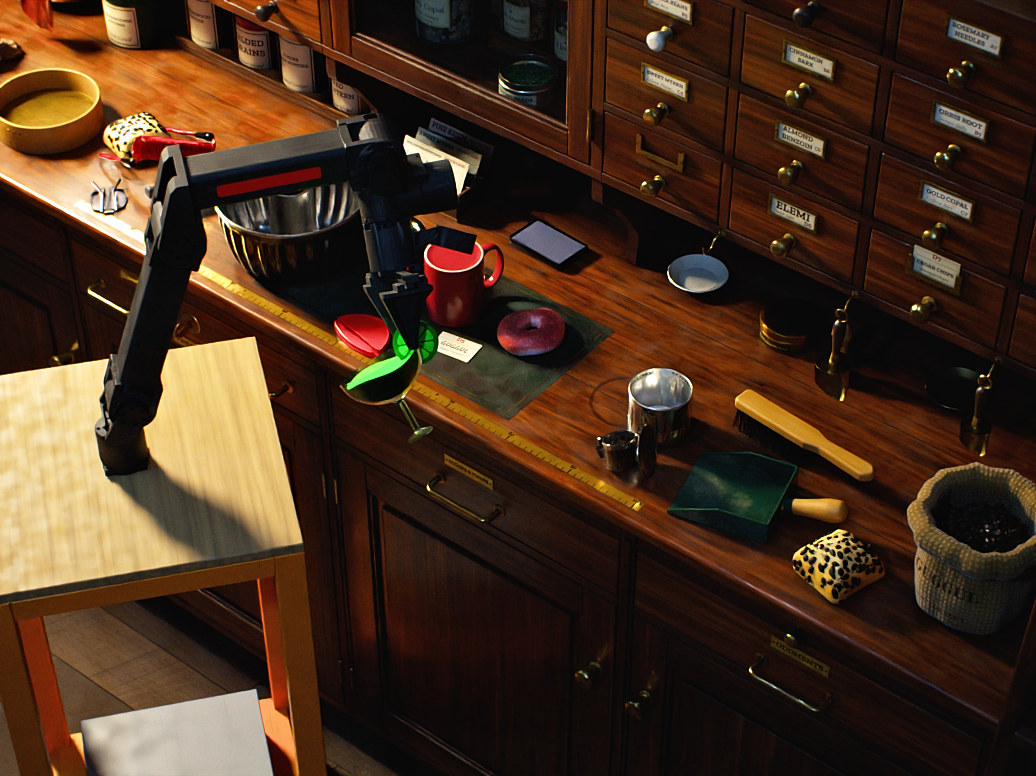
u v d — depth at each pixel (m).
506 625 3.008
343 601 3.257
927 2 2.331
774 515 2.602
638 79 2.679
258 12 3.051
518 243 3.037
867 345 2.885
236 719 3.230
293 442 3.101
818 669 2.597
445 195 2.540
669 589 2.706
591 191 3.147
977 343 2.557
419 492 2.957
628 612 2.791
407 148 3.126
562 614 2.901
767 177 2.628
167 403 2.810
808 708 2.597
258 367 2.863
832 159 2.544
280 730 3.343
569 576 2.833
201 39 3.390
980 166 2.407
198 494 2.682
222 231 2.983
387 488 3.005
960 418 2.776
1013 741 2.255
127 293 3.175
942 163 2.400
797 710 2.672
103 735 3.208
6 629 2.594
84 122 3.219
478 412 2.786
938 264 2.524
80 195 3.141
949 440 2.745
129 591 2.604
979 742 2.480
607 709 2.950
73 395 2.822
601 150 2.794
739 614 2.640
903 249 2.549
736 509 2.649
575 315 2.933
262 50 3.327
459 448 2.836
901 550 2.599
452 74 2.911
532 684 3.049
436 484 2.919
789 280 2.990
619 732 2.957
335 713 3.562
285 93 3.320
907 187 2.493
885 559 2.587
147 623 3.714
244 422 2.782
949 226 2.484
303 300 2.958
